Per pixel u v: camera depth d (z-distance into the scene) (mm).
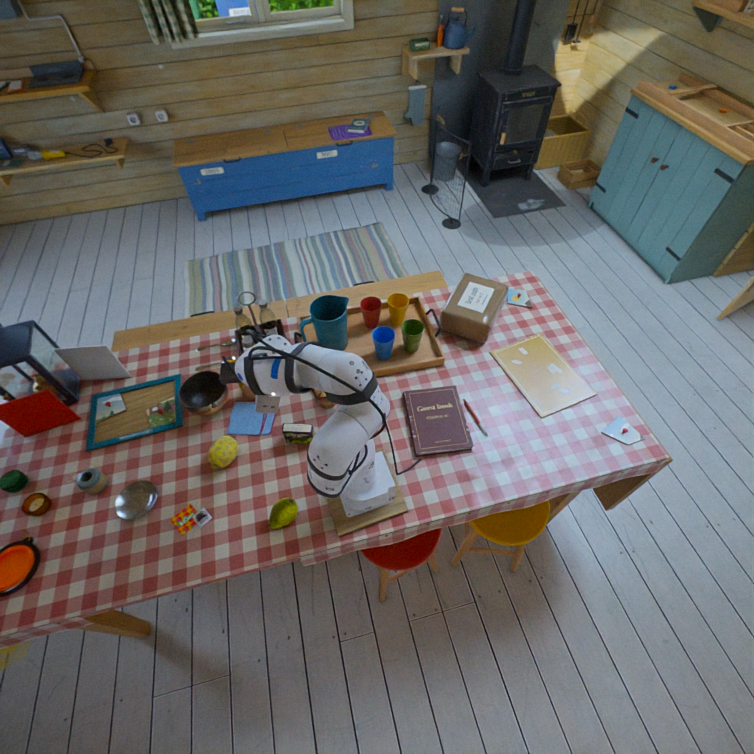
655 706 1454
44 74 2647
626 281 2738
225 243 3099
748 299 2510
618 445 1225
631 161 2745
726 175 2183
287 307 2036
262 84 3014
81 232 3232
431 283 2110
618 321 2530
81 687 1532
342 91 3172
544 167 3593
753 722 1421
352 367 709
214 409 1269
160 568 1059
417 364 1389
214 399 1352
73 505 1163
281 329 1528
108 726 1463
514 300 1585
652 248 2730
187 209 3382
